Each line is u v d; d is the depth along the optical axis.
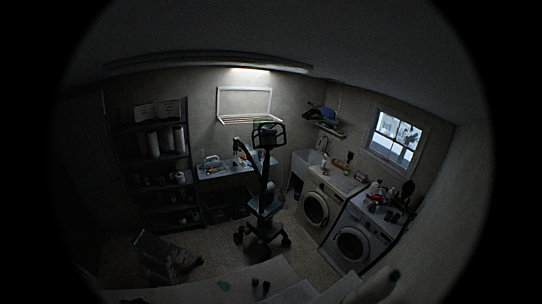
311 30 0.277
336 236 1.640
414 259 0.350
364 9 0.122
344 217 1.579
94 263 0.810
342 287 0.404
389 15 0.108
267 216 1.442
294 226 2.322
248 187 2.583
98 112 0.868
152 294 0.505
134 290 0.466
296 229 2.270
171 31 0.261
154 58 0.480
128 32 0.174
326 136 2.477
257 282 0.749
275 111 2.178
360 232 1.360
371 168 1.954
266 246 1.618
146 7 0.113
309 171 2.028
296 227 2.306
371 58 0.355
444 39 0.078
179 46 0.447
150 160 1.294
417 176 1.321
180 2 0.134
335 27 0.224
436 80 0.231
